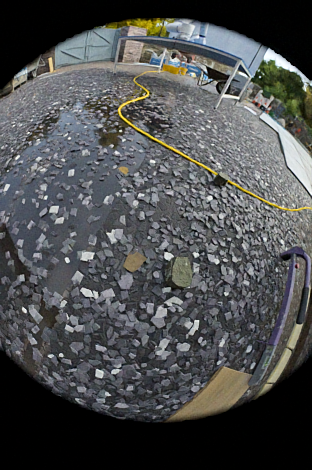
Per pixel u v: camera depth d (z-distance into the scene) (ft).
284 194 2.600
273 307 1.313
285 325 1.217
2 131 1.607
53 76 4.627
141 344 0.937
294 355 1.021
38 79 4.545
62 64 6.744
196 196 1.776
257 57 2.880
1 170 1.262
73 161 1.616
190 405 0.565
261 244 1.730
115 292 1.108
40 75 5.480
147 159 1.906
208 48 2.303
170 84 5.060
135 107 2.682
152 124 2.432
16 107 2.165
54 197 1.341
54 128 1.857
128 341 0.928
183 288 1.256
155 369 0.818
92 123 2.084
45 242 1.110
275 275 1.559
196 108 3.649
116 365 0.770
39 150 1.579
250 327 1.145
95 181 1.554
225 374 0.809
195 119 3.071
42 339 0.699
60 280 1.020
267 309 1.294
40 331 0.733
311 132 16.357
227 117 4.128
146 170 1.803
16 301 0.769
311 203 3.209
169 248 1.389
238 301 1.295
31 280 0.909
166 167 1.901
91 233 1.287
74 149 1.692
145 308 1.102
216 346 1.022
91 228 1.308
